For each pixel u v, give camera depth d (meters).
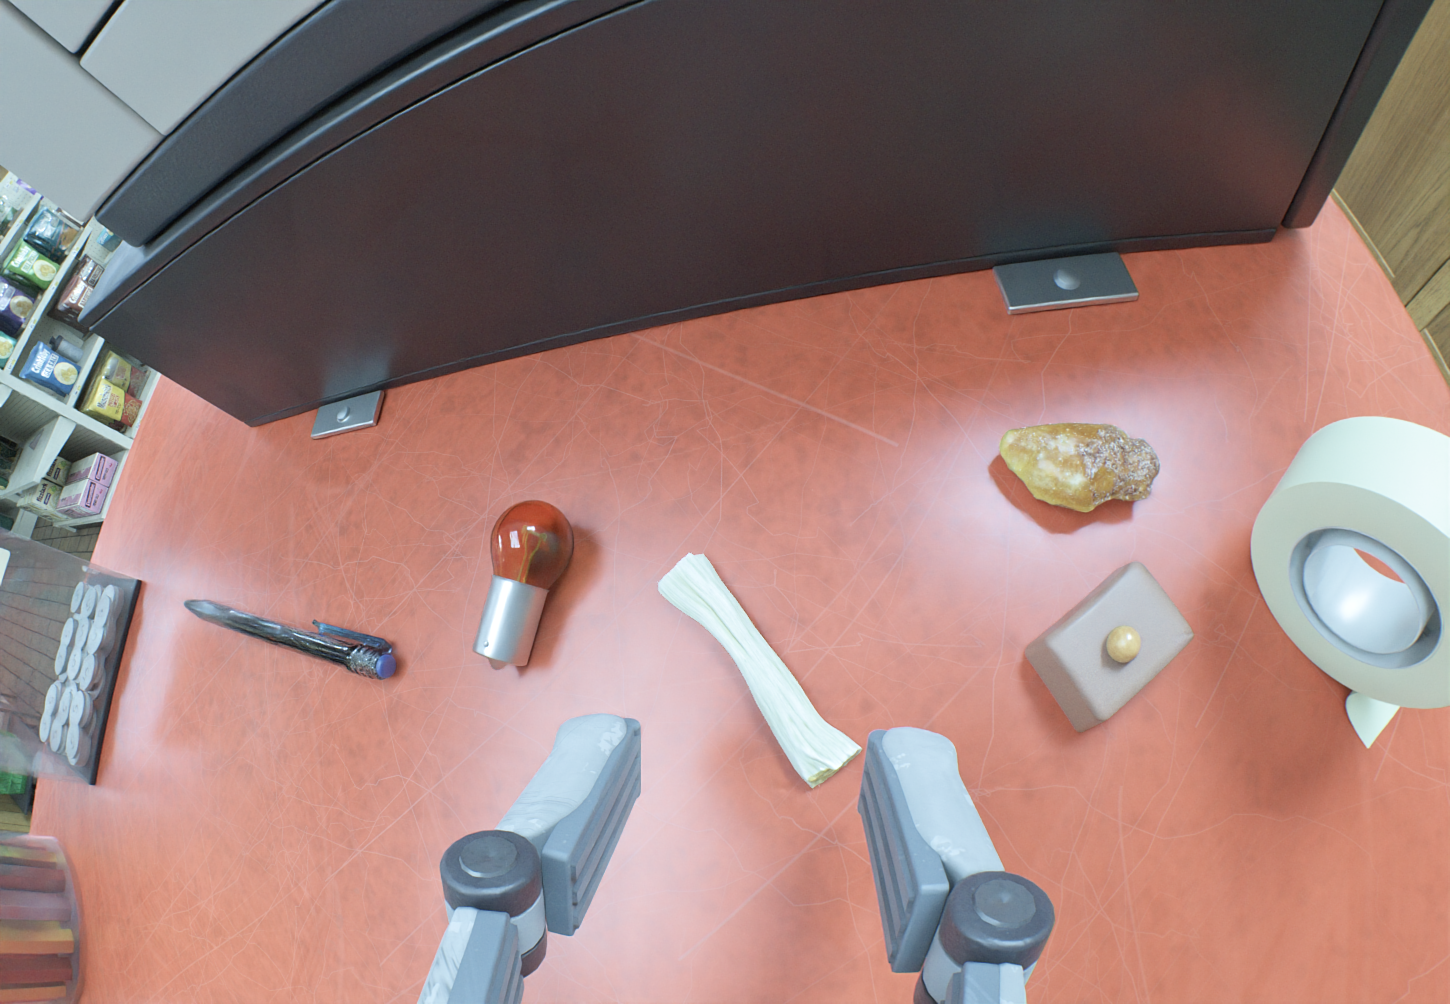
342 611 0.204
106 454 2.662
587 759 0.081
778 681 0.118
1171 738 0.072
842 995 0.087
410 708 0.172
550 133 0.122
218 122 0.131
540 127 0.121
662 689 0.137
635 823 0.126
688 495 0.155
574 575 0.163
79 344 2.650
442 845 0.148
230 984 0.160
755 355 0.161
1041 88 0.081
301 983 0.148
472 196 0.142
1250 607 0.069
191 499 0.300
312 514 0.235
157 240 0.175
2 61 0.103
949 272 0.136
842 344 0.148
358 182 0.141
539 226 0.150
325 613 0.208
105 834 0.232
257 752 0.198
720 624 0.130
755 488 0.146
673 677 0.137
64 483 2.573
